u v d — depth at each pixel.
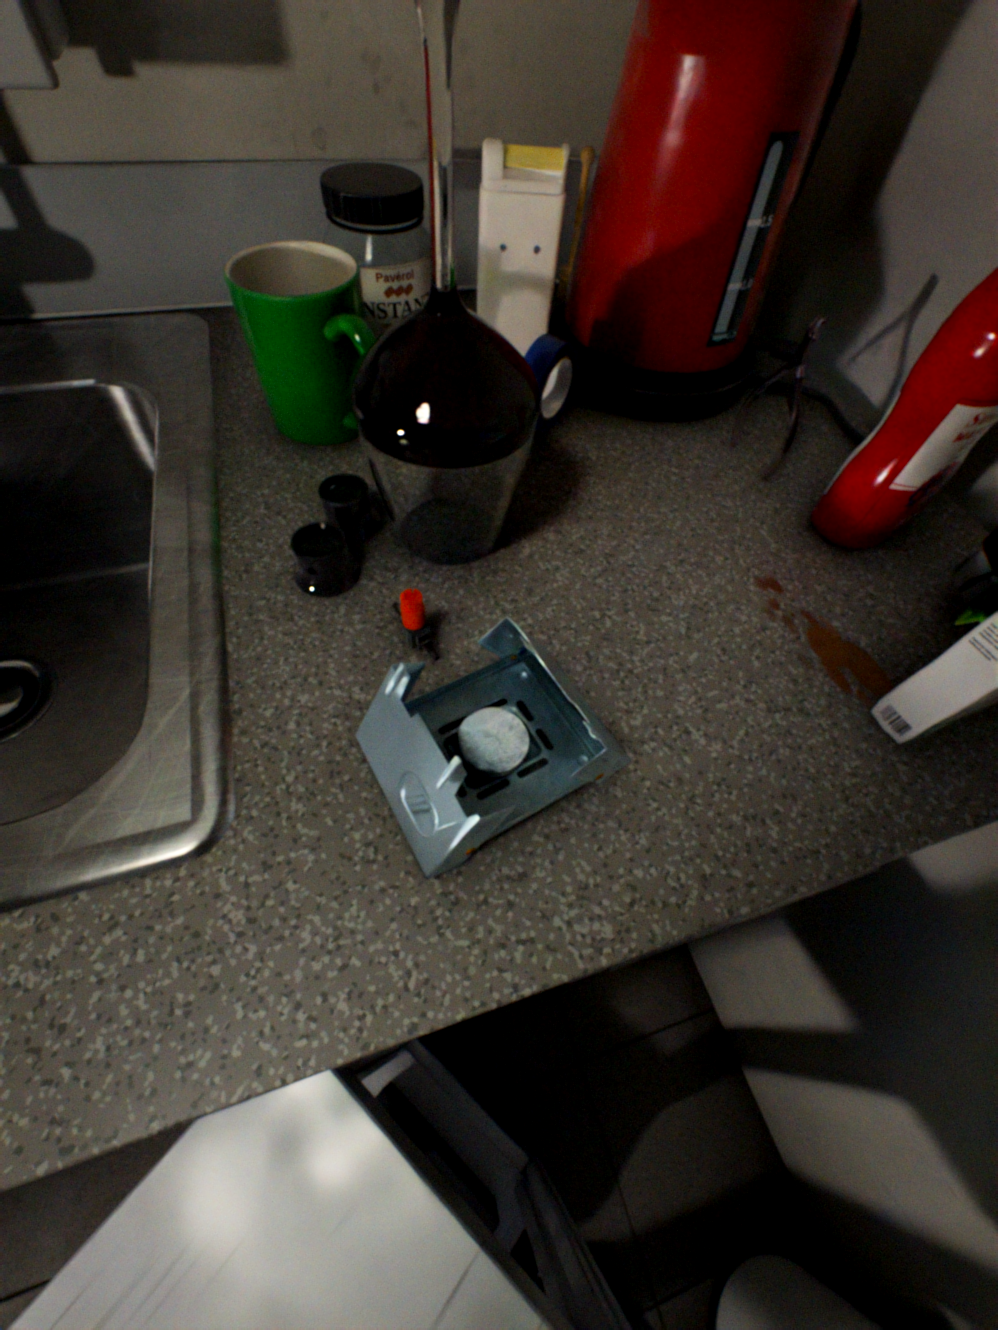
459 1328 0.251
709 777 0.261
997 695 0.250
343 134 0.419
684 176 0.320
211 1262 0.257
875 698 0.293
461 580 0.320
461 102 0.425
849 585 0.339
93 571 0.519
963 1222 0.556
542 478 0.377
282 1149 0.281
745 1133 0.896
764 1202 0.851
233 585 0.306
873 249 0.427
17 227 0.402
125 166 0.393
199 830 0.228
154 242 0.432
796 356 0.340
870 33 0.395
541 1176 0.693
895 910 0.550
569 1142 0.875
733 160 0.311
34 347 0.420
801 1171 0.831
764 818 0.251
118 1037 0.191
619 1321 0.390
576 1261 0.448
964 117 0.354
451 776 0.200
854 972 0.626
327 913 0.217
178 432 0.374
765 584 0.334
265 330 0.313
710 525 0.361
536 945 0.216
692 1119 0.902
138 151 0.394
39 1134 0.176
